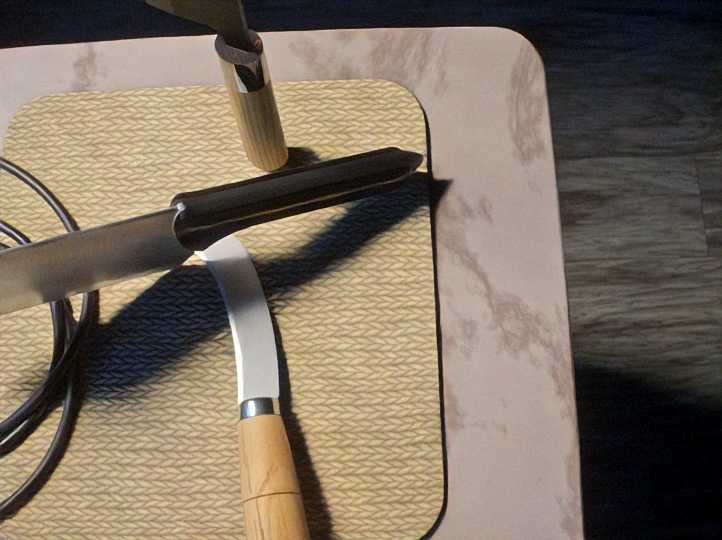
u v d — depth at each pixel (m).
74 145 0.537
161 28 1.412
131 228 0.434
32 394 0.497
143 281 0.515
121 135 0.539
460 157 0.541
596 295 1.304
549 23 1.420
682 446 1.248
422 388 0.501
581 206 1.340
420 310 0.512
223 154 0.536
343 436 0.494
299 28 1.413
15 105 0.549
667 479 1.236
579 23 1.421
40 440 0.491
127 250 0.458
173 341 0.506
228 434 0.493
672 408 1.262
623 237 1.328
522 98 0.552
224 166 0.534
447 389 0.505
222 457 0.490
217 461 0.489
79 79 0.554
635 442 1.249
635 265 1.317
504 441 0.498
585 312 1.298
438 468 0.489
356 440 0.493
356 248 0.521
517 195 0.536
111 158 0.535
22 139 0.538
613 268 1.315
